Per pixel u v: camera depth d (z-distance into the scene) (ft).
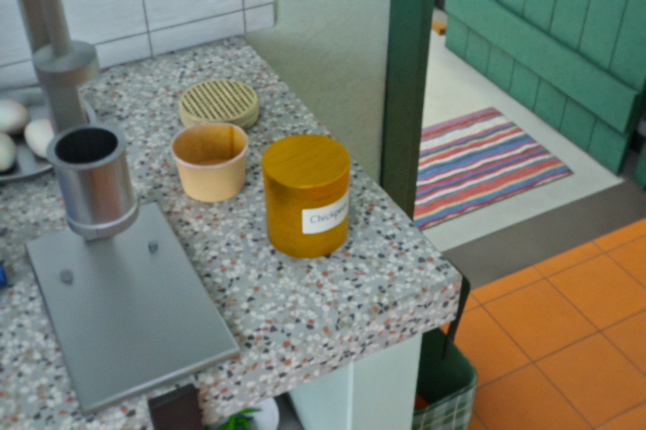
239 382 2.486
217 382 2.433
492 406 5.694
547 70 7.972
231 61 3.832
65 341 2.468
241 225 2.935
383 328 2.689
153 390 2.376
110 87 3.656
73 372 2.377
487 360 6.007
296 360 2.560
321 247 2.778
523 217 7.246
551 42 7.789
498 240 7.011
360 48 4.492
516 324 6.277
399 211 2.994
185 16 3.826
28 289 2.691
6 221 2.953
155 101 3.567
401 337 2.775
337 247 2.830
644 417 5.623
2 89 3.607
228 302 2.645
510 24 8.252
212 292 2.679
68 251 2.773
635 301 6.462
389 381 3.201
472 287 6.580
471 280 6.641
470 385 4.547
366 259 2.799
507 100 8.717
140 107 3.530
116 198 2.324
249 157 3.250
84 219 2.337
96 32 3.660
